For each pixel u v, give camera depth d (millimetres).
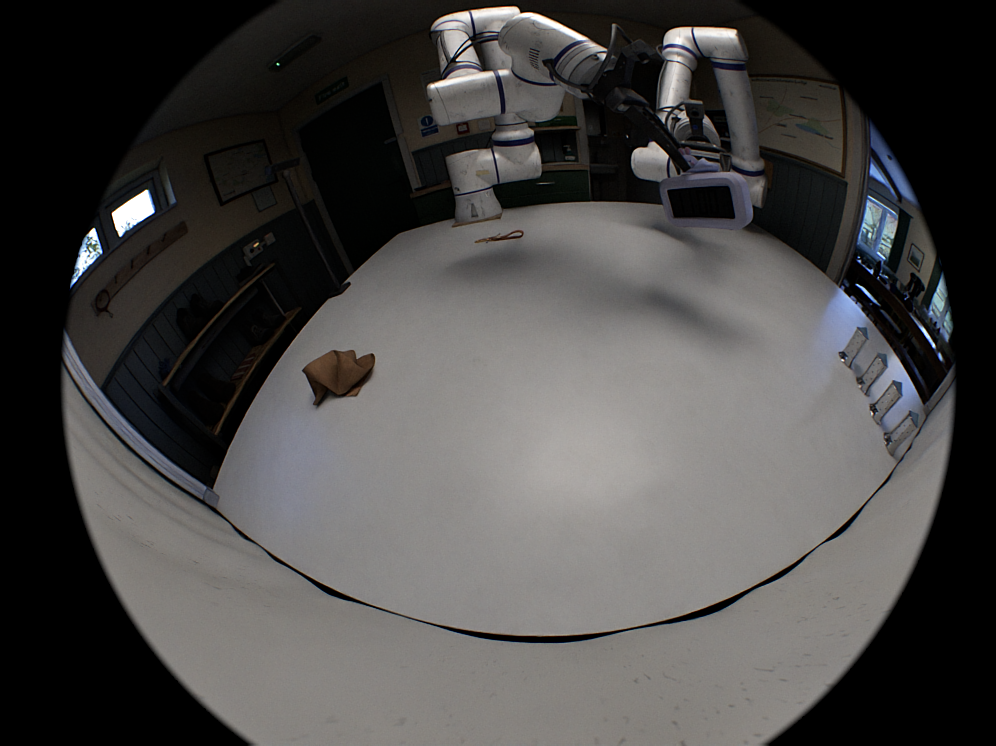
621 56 109
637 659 67
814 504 114
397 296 526
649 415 241
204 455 702
